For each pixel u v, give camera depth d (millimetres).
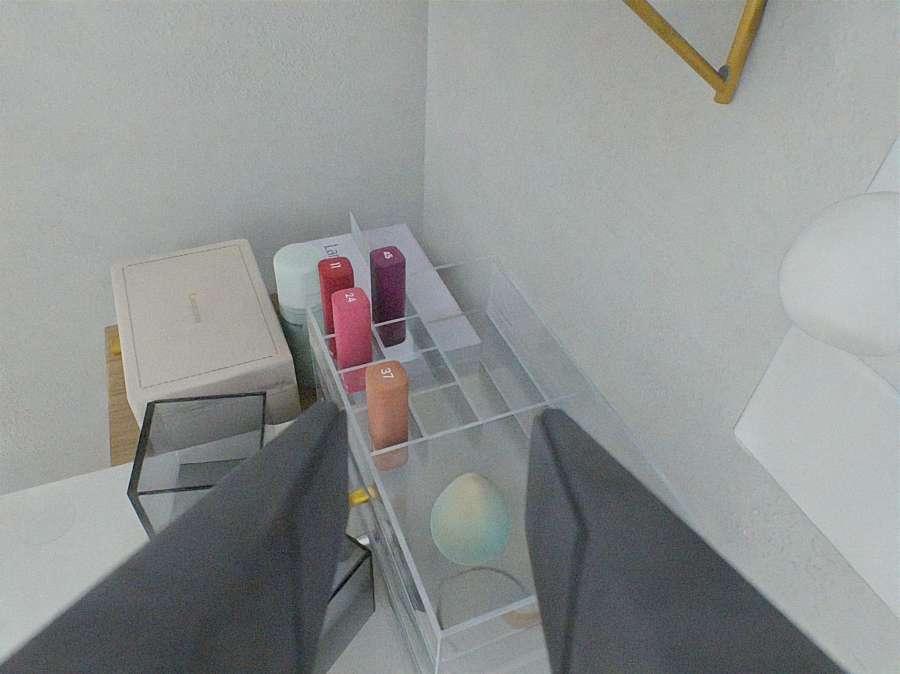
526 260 570
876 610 310
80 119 603
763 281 327
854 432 244
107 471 505
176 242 717
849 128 268
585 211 464
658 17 273
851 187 273
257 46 615
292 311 583
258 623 54
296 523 64
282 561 62
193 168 670
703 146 345
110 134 620
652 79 370
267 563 58
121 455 588
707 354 378
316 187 733
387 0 629
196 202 695
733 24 310
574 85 442
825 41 270
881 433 234
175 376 536
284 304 585
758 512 369
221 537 58
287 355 557
